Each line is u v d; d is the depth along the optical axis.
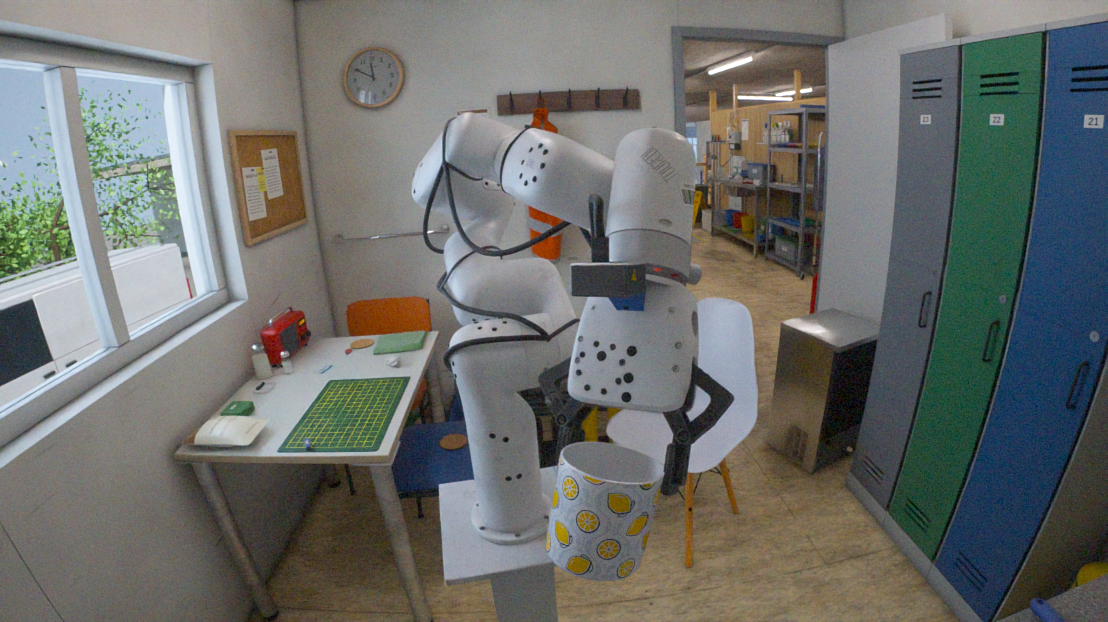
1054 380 0.961
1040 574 1.044
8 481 0.700
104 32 0.984
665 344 0.379
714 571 1.636
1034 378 1.025
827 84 2.457
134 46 1.106
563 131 2.417
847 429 2.110
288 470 1.955
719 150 8.126
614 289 0.333
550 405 0.427
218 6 1.505
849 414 2.035
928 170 1.390
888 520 1.652
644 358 0.383
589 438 2.343
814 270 5.105
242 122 1.739
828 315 2.211
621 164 0.430
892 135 1.907
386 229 2.520
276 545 1.749
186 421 1.331
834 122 2.367
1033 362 1.029
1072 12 1.050
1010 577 1.047
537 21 2.246
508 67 2.309
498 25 2.243
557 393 0.431
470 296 0.673
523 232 2.562
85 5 0.905
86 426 0.934
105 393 1.012
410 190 2.467
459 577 0.611
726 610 1.463
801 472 2.109
